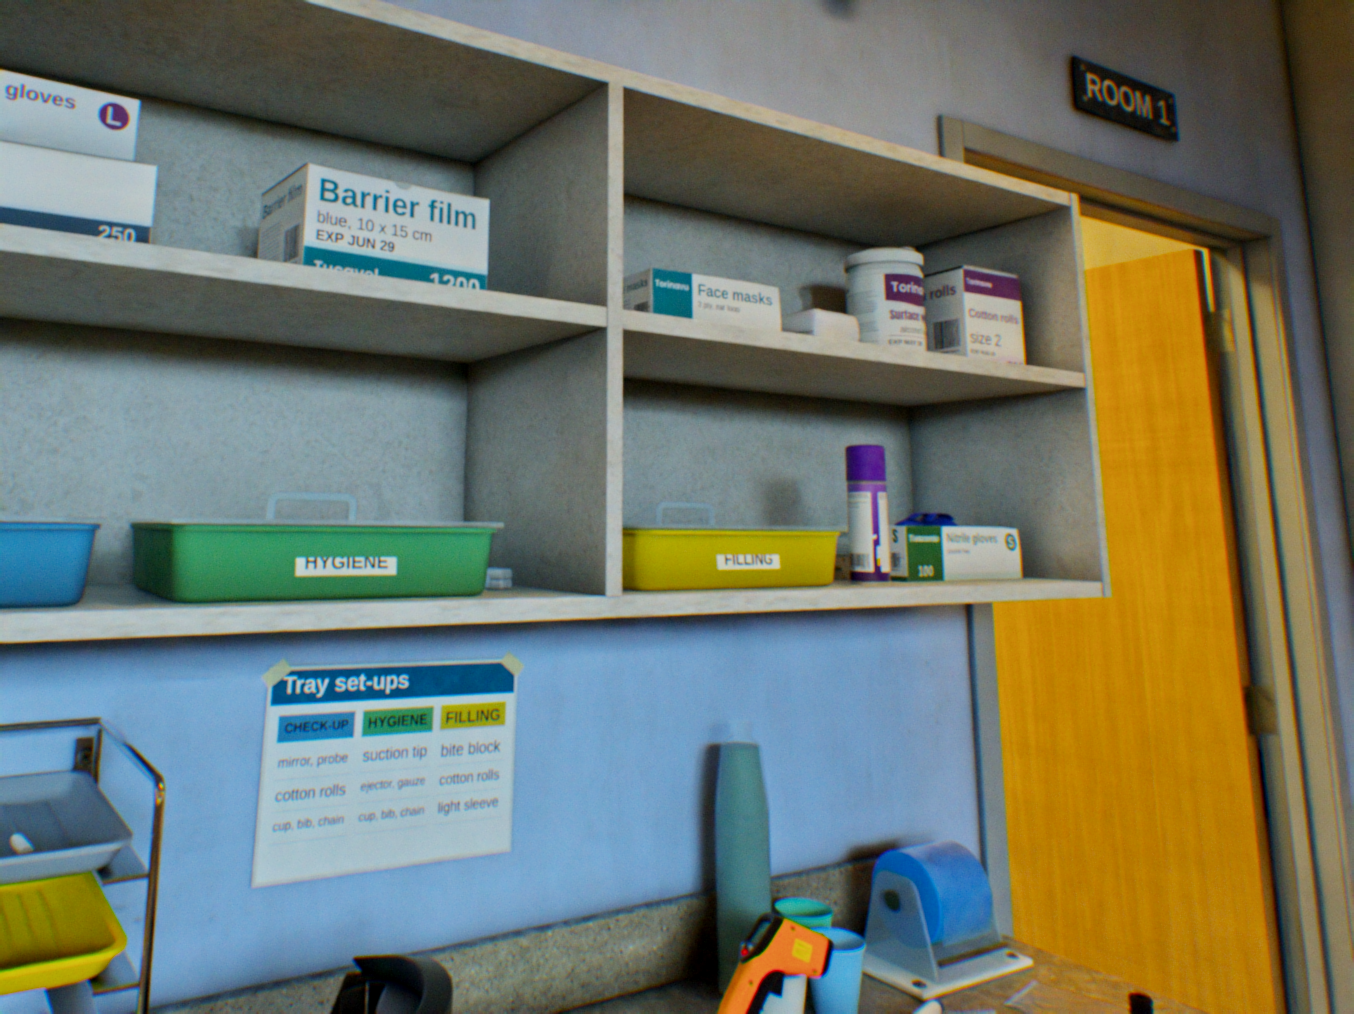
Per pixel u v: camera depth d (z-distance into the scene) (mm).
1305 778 2270
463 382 1305
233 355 1164
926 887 1350
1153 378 2593
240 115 1212
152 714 1075
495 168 1309
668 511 1435
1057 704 2701
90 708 1047
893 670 1622
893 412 1696
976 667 1701
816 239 1668
